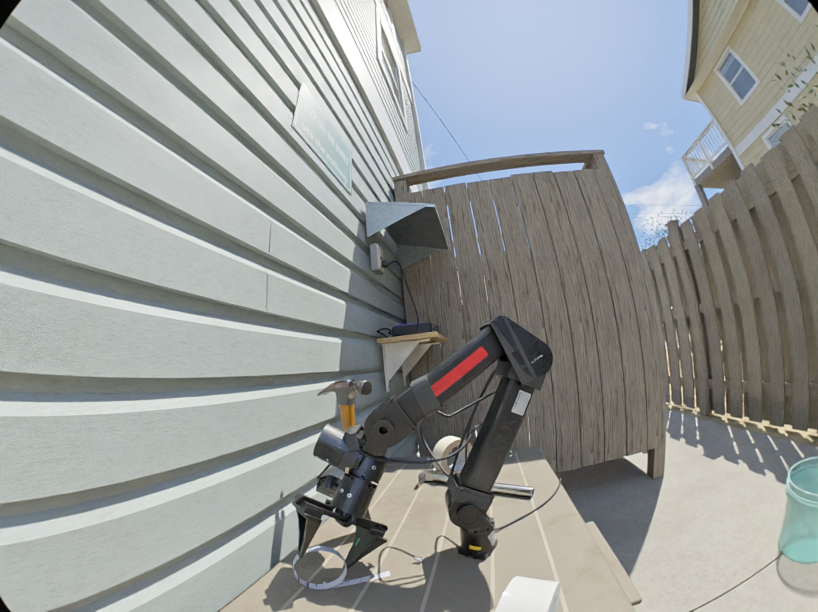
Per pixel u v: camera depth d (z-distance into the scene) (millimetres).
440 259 1581
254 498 376
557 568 275
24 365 93
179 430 280
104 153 178
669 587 379
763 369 965
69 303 154
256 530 356
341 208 937
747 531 354
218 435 346
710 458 966
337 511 349
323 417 657
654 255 2291
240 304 446
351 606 249
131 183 229
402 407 396
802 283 595
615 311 1303
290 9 555
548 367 391
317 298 723
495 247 1517
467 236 1565
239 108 429
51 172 114
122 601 92
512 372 403
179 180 312
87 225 173
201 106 343
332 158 883
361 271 1094
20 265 95
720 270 1358
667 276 2118
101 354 190
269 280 536
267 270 541
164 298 304
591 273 1366
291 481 483
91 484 134
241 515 335
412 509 553
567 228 1433
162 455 242
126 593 105
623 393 1224
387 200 1597
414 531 457
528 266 1458
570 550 307
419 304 1569
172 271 308
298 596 257
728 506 545
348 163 1030
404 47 4348
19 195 78
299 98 663
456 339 1491
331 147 880
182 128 300
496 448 384
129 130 207
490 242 1528
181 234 328
